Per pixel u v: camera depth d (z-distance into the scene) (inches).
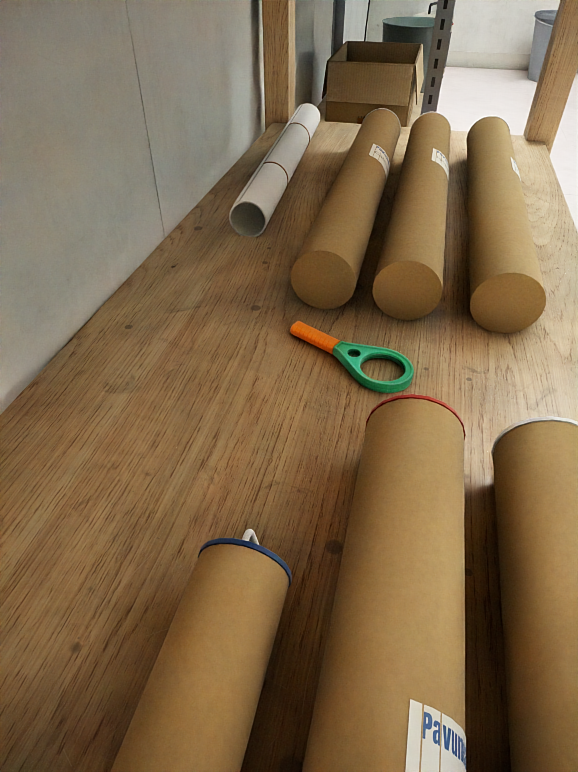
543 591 12.11
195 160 38.26
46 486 17.82
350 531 14.02
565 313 25.65
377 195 31.01
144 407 20.70
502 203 27.87
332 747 9.87
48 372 22.31
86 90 24.98
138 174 30.82
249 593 12.47
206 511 17.06
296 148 38.88
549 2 103.28
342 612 12.07
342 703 10.38
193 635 11.66
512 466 15.34
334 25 78.07
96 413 20.45
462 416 20.33
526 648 11.59
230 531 16.50
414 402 16.32
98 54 25.43
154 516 16.92
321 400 21.00
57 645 13.91
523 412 20.49
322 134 47.10
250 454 18.88
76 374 22.21
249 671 11.52
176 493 17.60
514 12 105.55
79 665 13.54
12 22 20.06
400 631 11.07
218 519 16.83
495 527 16.61
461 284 27.69
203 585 12.63
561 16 39.91
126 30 27.36
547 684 10.74
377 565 12.36
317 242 24.68
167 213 35.26
